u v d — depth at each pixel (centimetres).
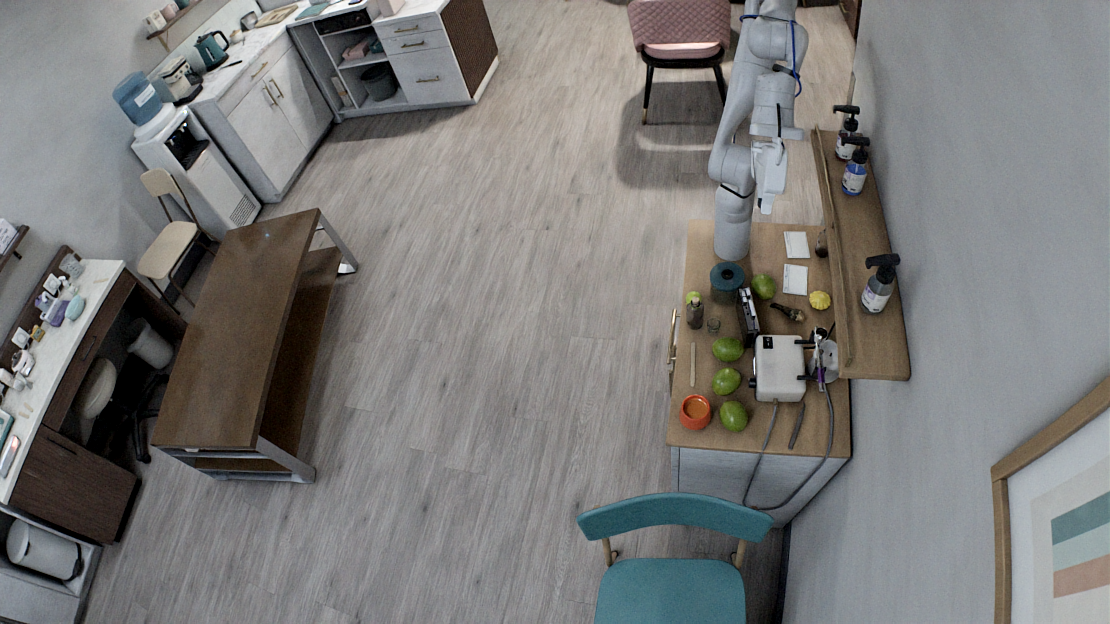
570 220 262.8
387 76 345.9
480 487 193.2
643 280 233.3
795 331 117.7
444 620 165.2
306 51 320.7
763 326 120.3
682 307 128.0
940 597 47.9
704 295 128.7
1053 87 33.3
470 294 248.4
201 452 187.5
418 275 262.3
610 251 246.4
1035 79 36.2
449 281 255.7
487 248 263.1
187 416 184.5
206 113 267.7
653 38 250.2
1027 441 35.1
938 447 58.6
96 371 208.9
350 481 204.0
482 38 338.6
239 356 196.9
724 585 117.8
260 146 298.6
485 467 197.7
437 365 229.1
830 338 114.6
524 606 164.1
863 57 98.3
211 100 258.0
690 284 131.4
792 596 129.3
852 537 89.0
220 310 215.7
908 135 75.5
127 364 260.9
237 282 223.9
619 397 203.8
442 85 326.6
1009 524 36.0
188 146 273.6
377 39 326.7
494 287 247.9
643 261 239.3
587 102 319.1
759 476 117.7
